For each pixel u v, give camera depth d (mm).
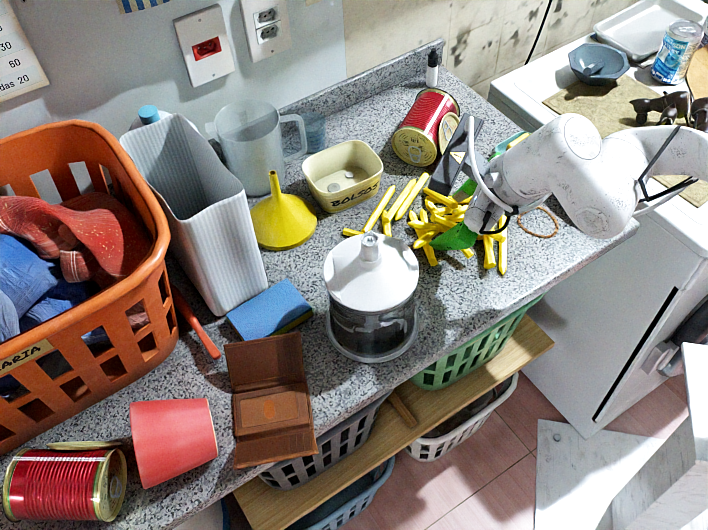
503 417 1808
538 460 1719
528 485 1692
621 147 776
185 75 1040
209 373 940
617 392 1505
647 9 1488
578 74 1314
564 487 1674
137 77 995
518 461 1733
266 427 881
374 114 1271
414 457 1733
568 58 1334
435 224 1041
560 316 1559
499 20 1384
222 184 949
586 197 747
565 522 1622
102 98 985
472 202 883
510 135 1221
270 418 891
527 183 795
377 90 1301
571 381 1658
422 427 1349
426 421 1357
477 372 1421
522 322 1494
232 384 914
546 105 1311
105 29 917
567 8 1491
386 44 1245
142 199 826
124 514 823
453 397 1387
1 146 900
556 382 1727
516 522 1638
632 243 1226
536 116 1297
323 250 1070
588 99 1315
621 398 1587
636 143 779
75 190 992
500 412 1817
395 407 1366
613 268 1308
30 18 851
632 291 1291
